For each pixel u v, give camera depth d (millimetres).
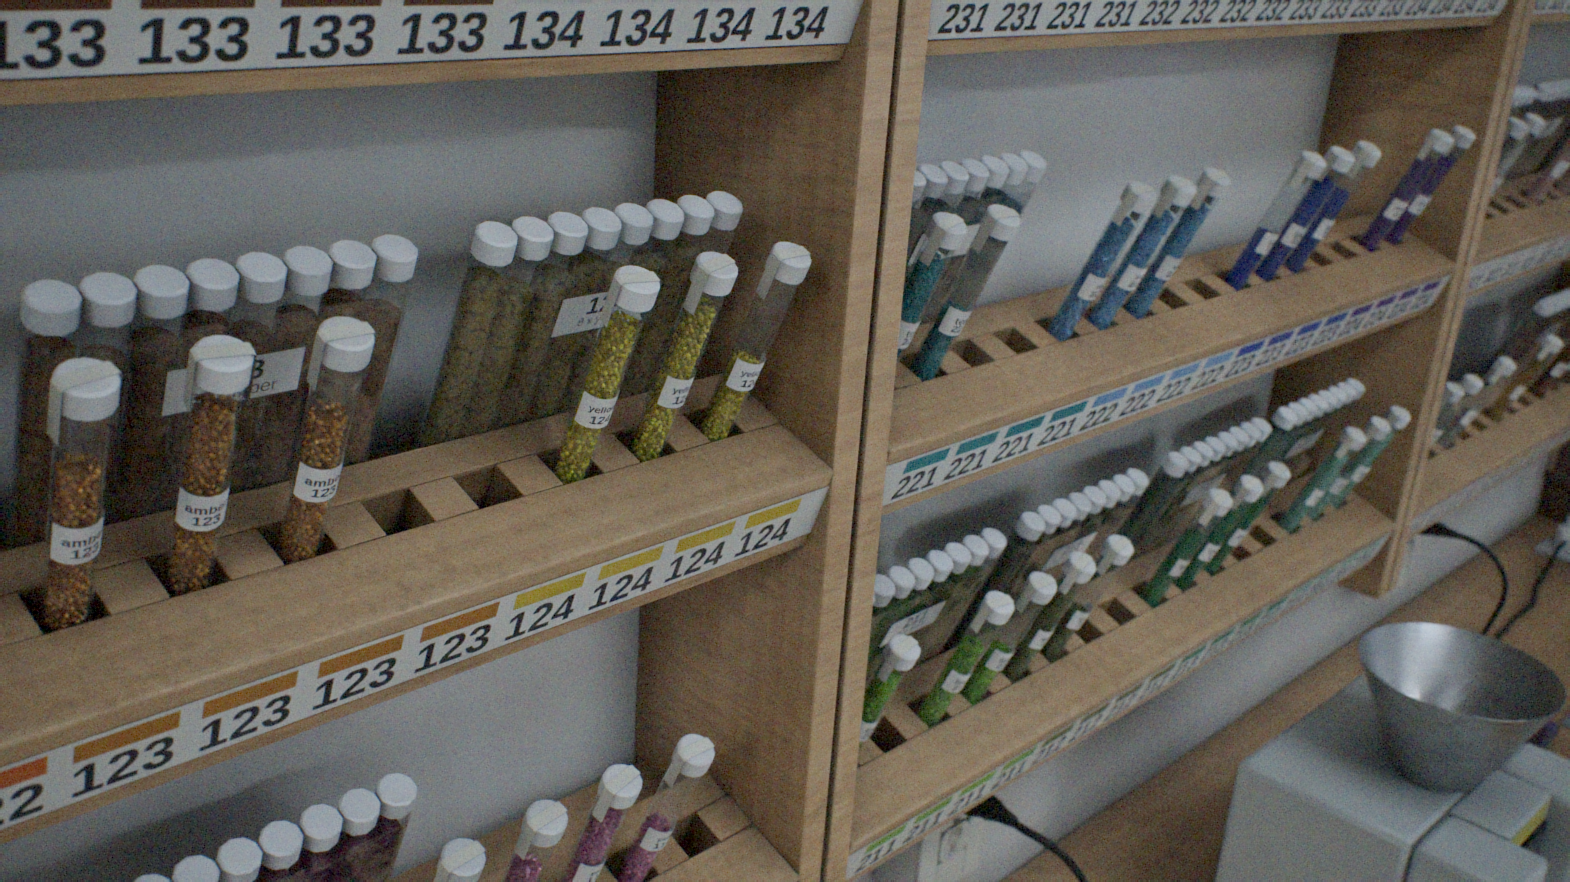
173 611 507
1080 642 1014
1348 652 1714
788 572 736
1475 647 1186
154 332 501
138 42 423
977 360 841
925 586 855
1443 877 1056
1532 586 1920
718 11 571
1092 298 864
